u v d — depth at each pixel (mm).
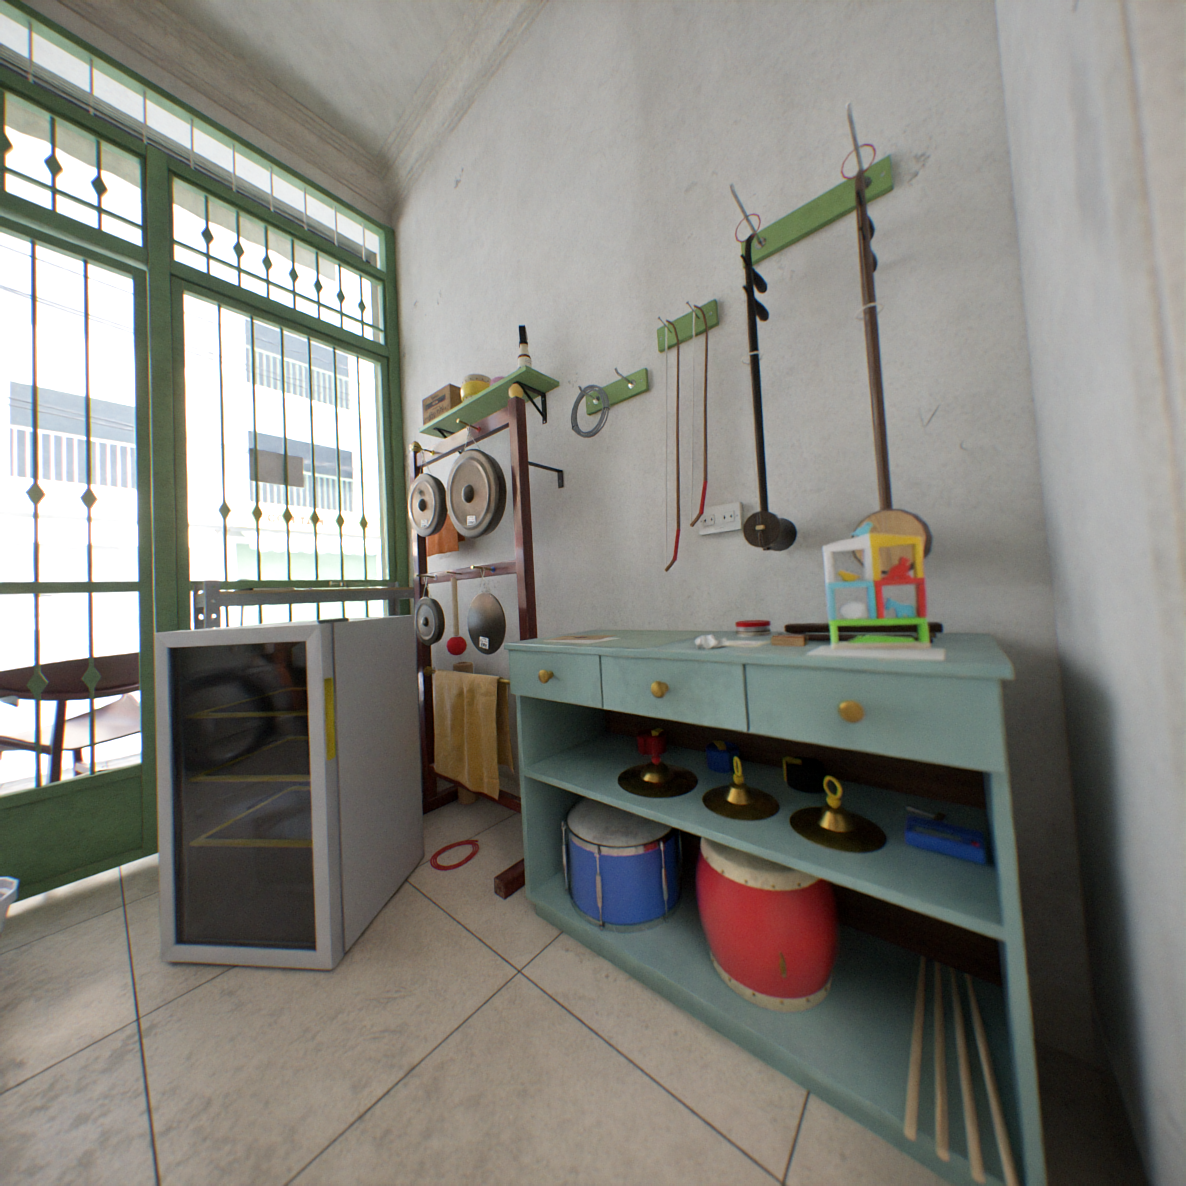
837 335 1014
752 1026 788
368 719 1233
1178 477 334
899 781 938
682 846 1186
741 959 823
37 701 1418
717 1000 841
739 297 1166
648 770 1055
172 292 1728
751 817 863
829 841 765
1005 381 830
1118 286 407
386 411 2367
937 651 670
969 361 863
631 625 1408
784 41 1085
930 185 900
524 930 1149
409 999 966
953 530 882
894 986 849
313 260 2981
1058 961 791
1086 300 492
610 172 1447
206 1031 918
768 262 1115
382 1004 958
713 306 1195
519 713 1198
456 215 2048
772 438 1113
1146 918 476
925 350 908
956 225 874
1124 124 359
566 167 1579
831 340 1023
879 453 853
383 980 1019
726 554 1196
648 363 1356
